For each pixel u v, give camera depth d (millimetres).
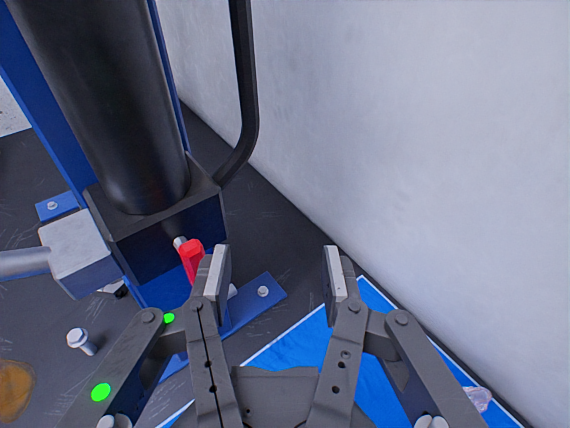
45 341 513
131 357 118
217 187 232
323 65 466
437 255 453
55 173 779
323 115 515
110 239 201
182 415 105
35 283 582
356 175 515
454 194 388
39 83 181
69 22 129
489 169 341
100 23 133
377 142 449
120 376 113
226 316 486
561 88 264
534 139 295
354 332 129
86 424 100
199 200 225
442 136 367
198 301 138
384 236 526
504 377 452
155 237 220
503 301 399
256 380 113
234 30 202
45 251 208
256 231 667
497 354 444
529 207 325
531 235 336
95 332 524
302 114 557
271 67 568
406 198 452
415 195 437
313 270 606
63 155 211
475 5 286
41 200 719
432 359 120
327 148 544
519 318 391
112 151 174
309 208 681
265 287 566
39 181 759
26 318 538
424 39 335
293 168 661
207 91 834
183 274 362
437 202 413
